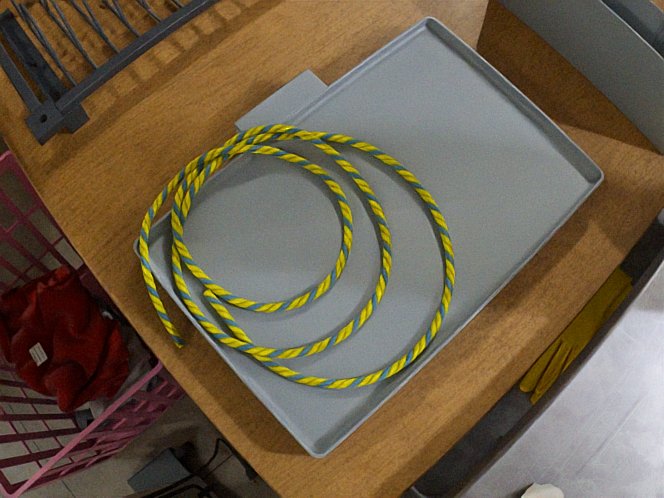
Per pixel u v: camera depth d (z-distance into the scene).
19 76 0.487
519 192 0.488
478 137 0.502
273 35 0.549
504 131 0.504
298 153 0.493
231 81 0.533
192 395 0.452
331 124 0.502
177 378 0.456
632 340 0.431
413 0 0.566
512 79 0.542
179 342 0.457
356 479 0.437
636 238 0.499
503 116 0.509
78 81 0.533
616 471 0.401
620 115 0.536
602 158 0.521
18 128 0.517
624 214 0.505
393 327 0.454
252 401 0.452
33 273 1.251
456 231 0.477
